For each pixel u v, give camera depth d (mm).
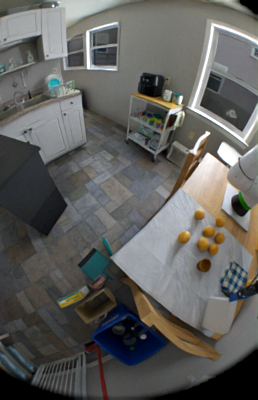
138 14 703
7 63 755
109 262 1042
